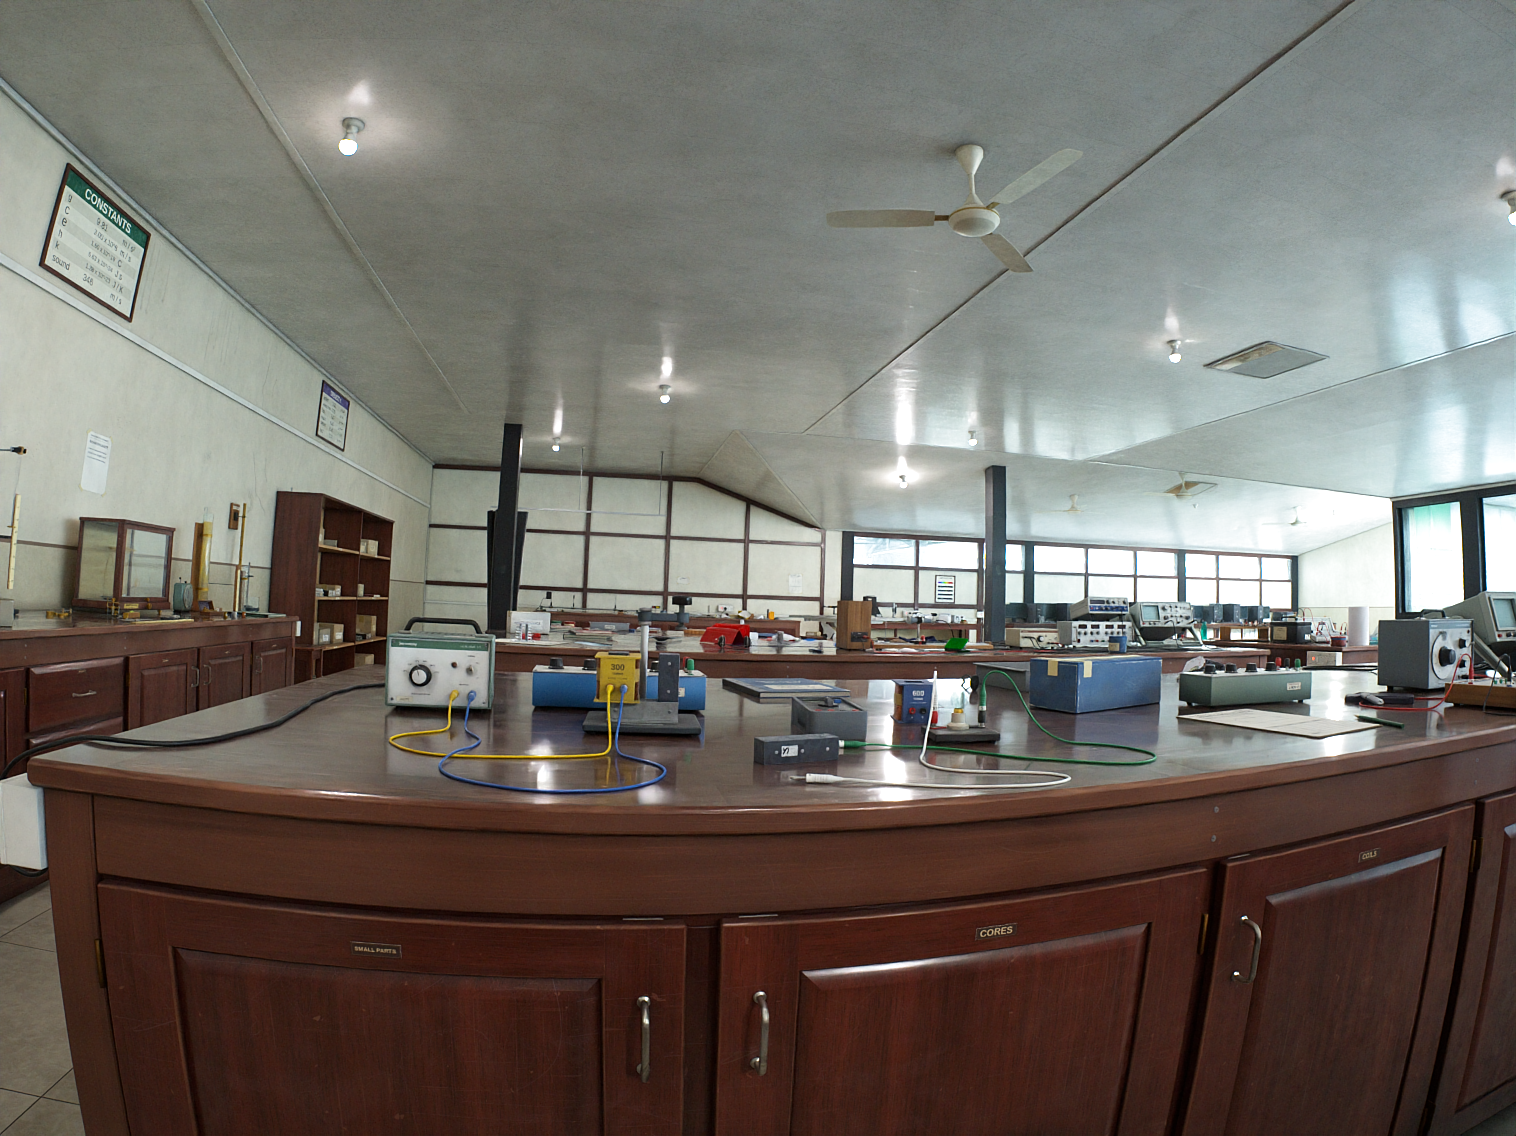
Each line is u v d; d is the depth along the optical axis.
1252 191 2.886
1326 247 3.244
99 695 2.211
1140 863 0.799
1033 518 11.444
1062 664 1.392
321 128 2.727
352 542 6.534
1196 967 0.813
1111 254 3.697
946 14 2.122
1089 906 0.768
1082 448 8.453
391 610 9.033
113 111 2.386
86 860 0.592
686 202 3.484
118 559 2.914
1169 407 6.483
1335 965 0.834
